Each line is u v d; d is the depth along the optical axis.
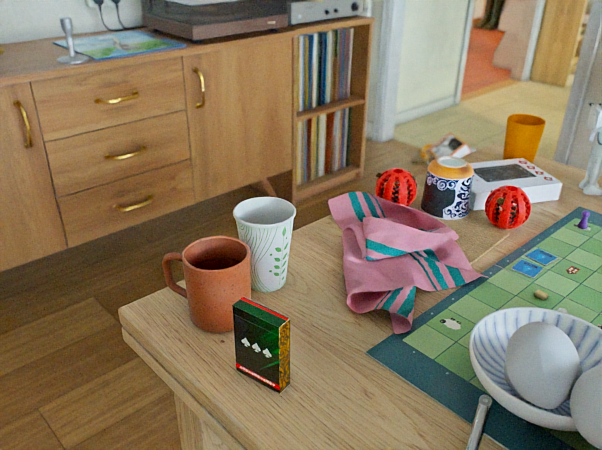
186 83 1.946
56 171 1.749
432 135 3.441
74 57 1.703
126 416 1.523
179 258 0.685
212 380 0.618
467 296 0.755
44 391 1.595
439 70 3.712
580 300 0.752
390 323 0.707
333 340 0.678
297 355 0.654
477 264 0.828
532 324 0.520
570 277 0.799
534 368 0.497
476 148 3.268
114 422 1.505
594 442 0.460
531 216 0.961
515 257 0.842
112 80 1.762
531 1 4.287
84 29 2.075
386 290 0.739
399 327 0.696
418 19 3.367
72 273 2.101
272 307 0.731
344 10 2.403
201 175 2.140
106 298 1.973
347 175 2.786
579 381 0.485
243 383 0.615
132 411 1.539
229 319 0.676
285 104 2.297
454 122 3.657
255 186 2.756
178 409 0.817
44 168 1.720
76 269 2.124
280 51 2.176
